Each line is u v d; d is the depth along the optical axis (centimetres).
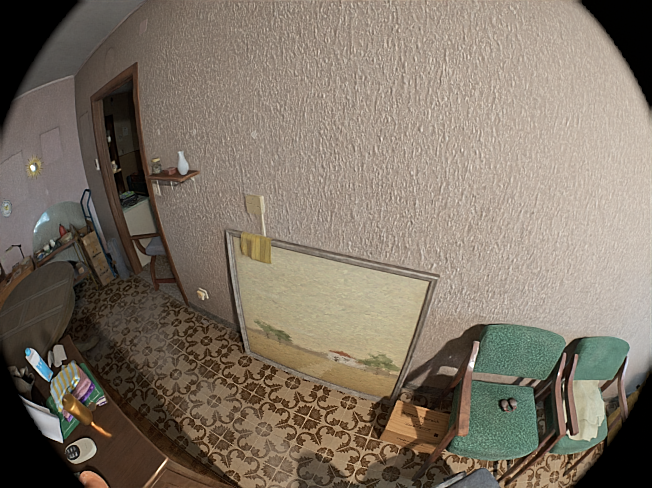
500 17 49.2
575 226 70.1
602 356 69.6
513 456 65.7
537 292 89.1
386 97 81.0
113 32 104.1
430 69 70.1
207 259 166.1
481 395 98.1
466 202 87.5
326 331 138.9
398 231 104.3
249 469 101.0
